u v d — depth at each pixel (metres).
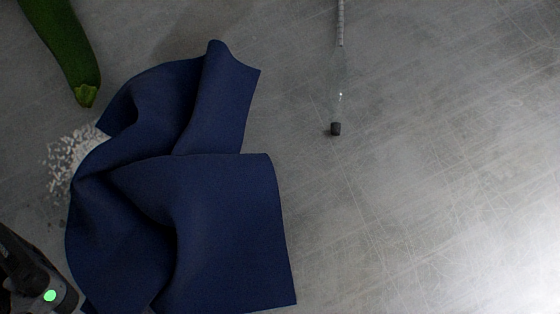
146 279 0.533
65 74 0.601
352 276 0.538
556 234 0.527
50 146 0.613
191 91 0.610
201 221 0.528
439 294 0.524
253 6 0.635
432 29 0.603
